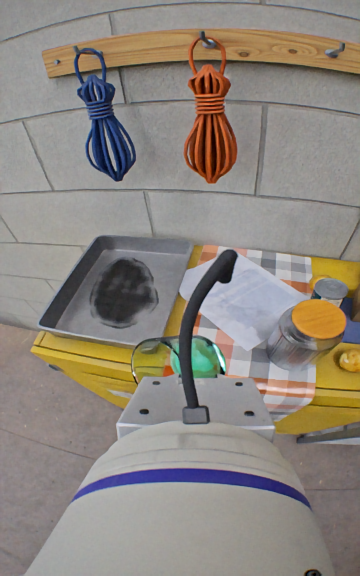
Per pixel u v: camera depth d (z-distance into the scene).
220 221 0.706
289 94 0.384
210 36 0.272
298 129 0.445
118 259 0.776
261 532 0.051
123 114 0.486
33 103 0.474
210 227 0.732
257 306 0.632
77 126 0.524
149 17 0.276
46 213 0.797
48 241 0.920
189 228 0.750
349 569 0.546
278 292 0.654
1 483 1.116
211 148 0.488
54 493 1.096
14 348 1.752
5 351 1.738
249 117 0.447
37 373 1.617
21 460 1.227
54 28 0.296
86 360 0.571
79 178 0.660
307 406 0.547
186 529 0.052
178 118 0.478
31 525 0.937
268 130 0.463
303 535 0.051
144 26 0.297
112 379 0.631
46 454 1.259
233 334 0.585
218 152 0.460
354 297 0.607
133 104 0.462
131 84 0.421
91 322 0.635
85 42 0.320
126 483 0.078
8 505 1.017
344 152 0.460
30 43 0.328
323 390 0.484
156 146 0.546
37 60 0.371
